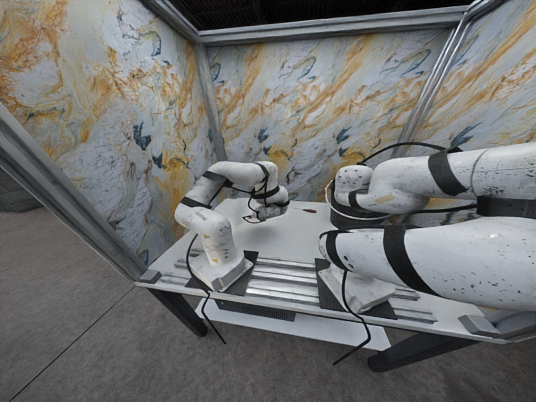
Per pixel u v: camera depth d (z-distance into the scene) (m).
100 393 0.686
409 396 0.680
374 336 0.730
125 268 0.424
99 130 0.366
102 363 0.775
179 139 0.614
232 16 6.616
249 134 0.842
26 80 0.263
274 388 0.700
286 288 0.436
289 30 0.565
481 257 0.105
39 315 0.978
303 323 0.779
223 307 0.811
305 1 5.699
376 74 0.626
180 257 0.575
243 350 0.823
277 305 0.419
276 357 0.797
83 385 0.707
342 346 0.839
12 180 2.148
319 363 0.777
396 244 0.155
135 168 0.457
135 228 0.476
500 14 0.428
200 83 0.703
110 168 0.395
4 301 1.059
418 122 0.669
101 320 0.953
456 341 0.407
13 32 0.247
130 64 0.416
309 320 0.792
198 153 0.740
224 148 0.911
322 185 0.959
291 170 0.930
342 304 0.387
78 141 0.333
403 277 0.151
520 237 0.105
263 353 0.812
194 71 0.657
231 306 0.784
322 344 0.847
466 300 0.117
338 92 0.678
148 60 0.462
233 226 0.767
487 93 0.439
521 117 0.366
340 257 0.238
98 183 0.374
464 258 0.111
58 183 0.289
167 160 0.567
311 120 0.758
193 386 0.705
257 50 0.637
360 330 0.752
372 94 0.665
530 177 0.129
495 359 0.792
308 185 0.973
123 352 0.814
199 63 0.662
